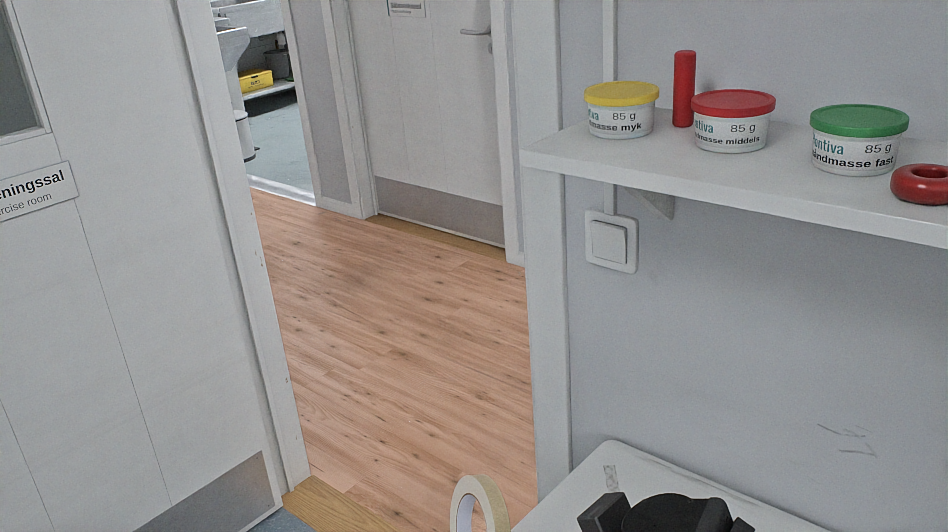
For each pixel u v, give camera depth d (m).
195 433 1.972
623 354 1.187
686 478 1.155
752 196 0.713
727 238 0.995
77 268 1.650
